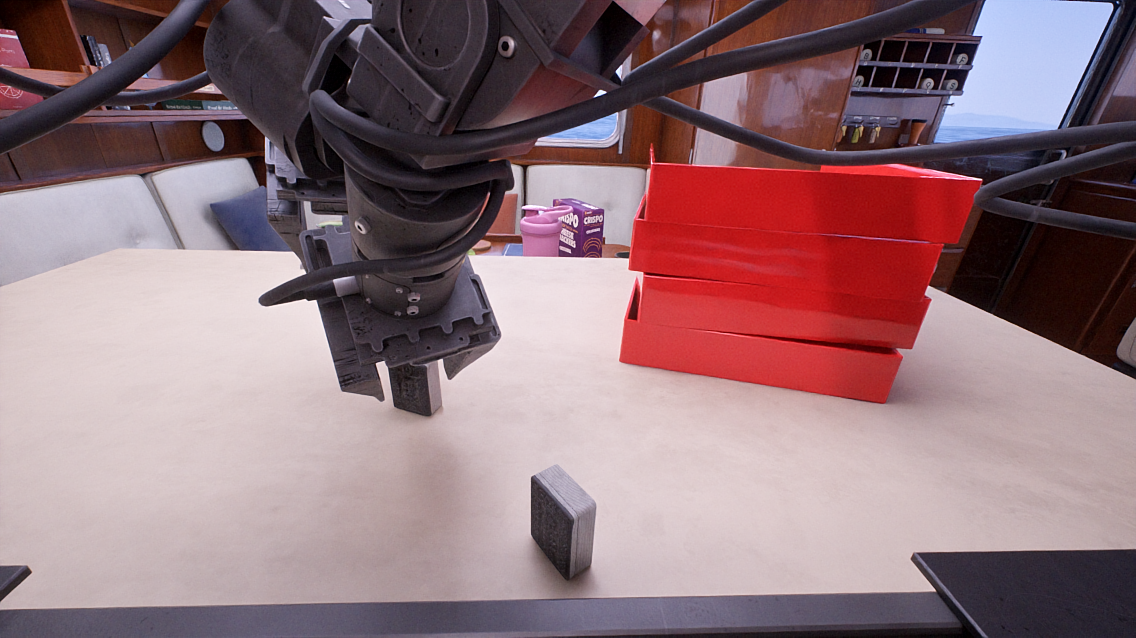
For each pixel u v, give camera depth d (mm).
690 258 406
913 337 398
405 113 136
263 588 238
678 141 1889
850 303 395
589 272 725
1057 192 2351
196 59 1820
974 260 2558
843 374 410
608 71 169
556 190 2128
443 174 159
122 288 600
